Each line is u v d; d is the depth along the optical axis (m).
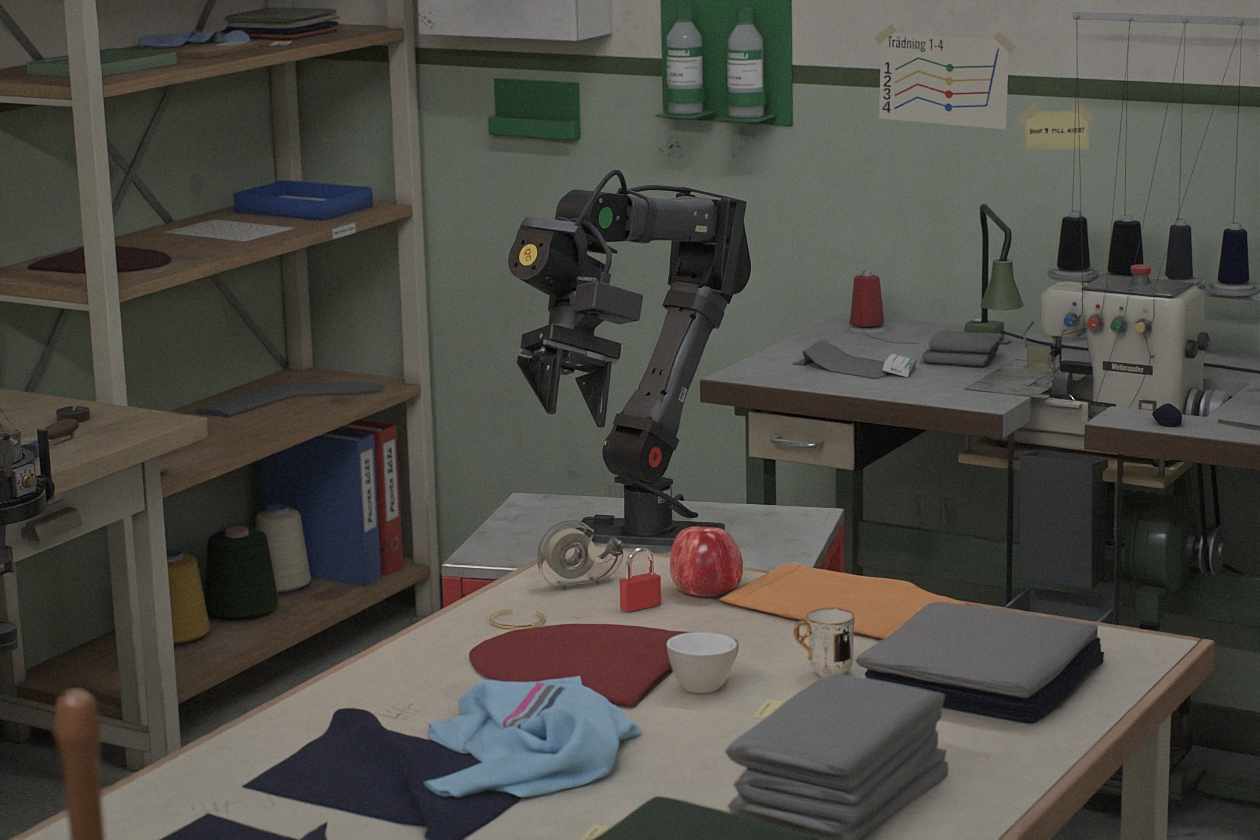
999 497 4.764
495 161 5.153
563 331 2.987
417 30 5.173
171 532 5.206
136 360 5.052
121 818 2.313
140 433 4.216
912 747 2.304
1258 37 4.312
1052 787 2.336
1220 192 4.410
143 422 4.284
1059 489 4.102
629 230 3.119
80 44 4.318
